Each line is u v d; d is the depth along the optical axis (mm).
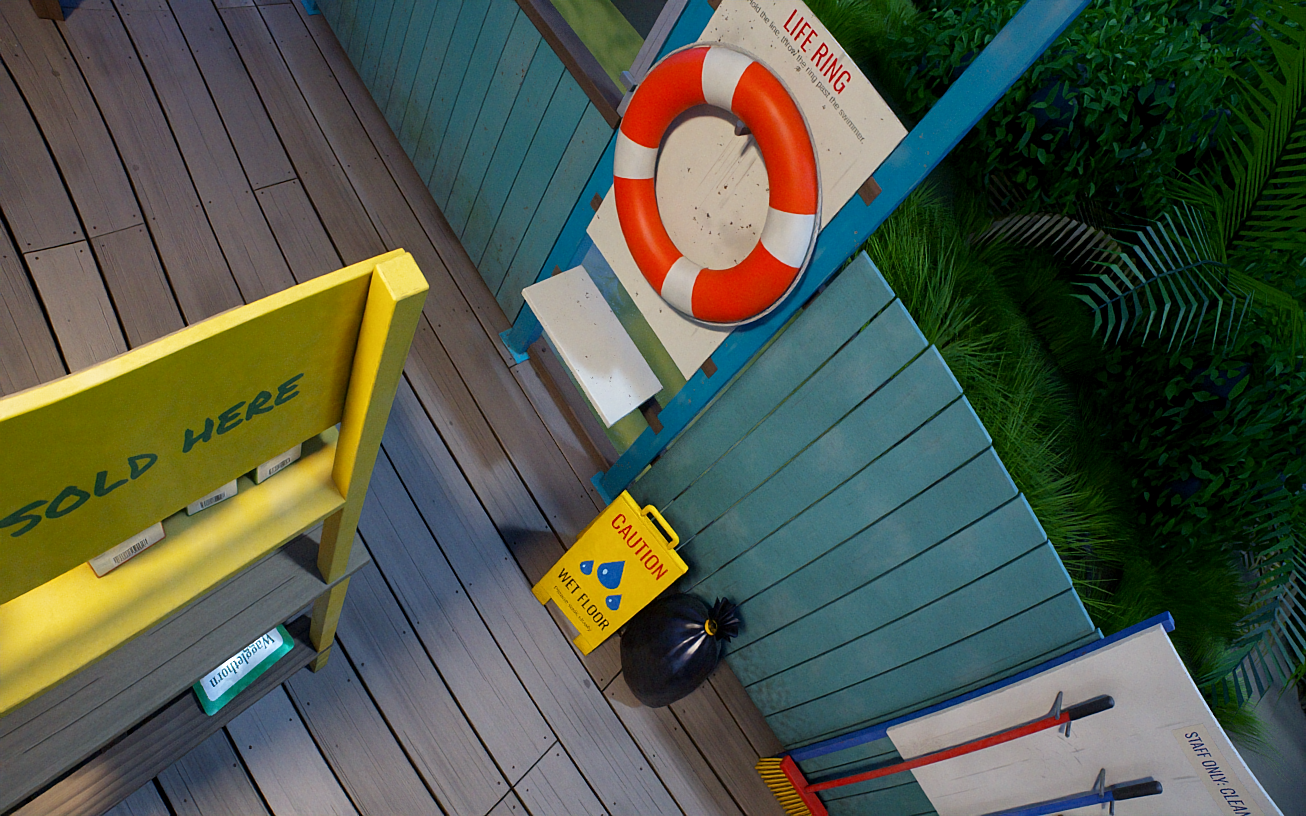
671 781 1919
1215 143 5870
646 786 1869
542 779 1708
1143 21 5061
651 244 1626
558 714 1827
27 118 1610
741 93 1311
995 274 5582
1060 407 5086
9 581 380
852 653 1847
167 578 555
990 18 5852
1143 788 1207
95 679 676
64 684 655
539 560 2025
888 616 1717
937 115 1170
